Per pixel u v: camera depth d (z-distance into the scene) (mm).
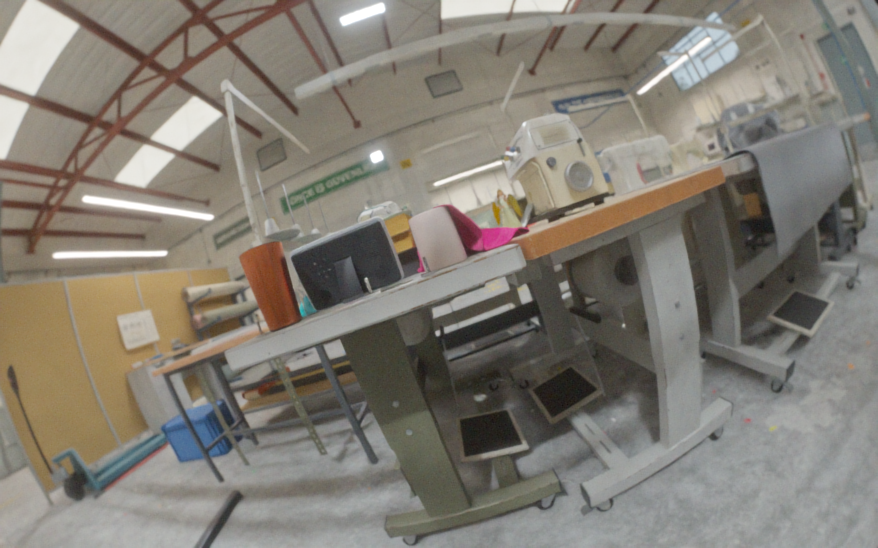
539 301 1397
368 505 936
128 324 2576
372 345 636
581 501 639
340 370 2063
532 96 6242
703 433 522
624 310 1263
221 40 2426
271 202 6583
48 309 1476
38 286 1385
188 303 3728
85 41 1455
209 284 4504
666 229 502
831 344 411
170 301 3474
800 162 380
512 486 691
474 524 714
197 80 3708
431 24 4847
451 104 6318
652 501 507
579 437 916
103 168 3643
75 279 1915
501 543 608
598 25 5024
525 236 471
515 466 916
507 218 766
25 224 2562
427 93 6320
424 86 6310
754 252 1439
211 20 2444
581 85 6168
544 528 604
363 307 451
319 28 4192
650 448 577
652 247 506
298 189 6526
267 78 4793
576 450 859
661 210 501
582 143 695
